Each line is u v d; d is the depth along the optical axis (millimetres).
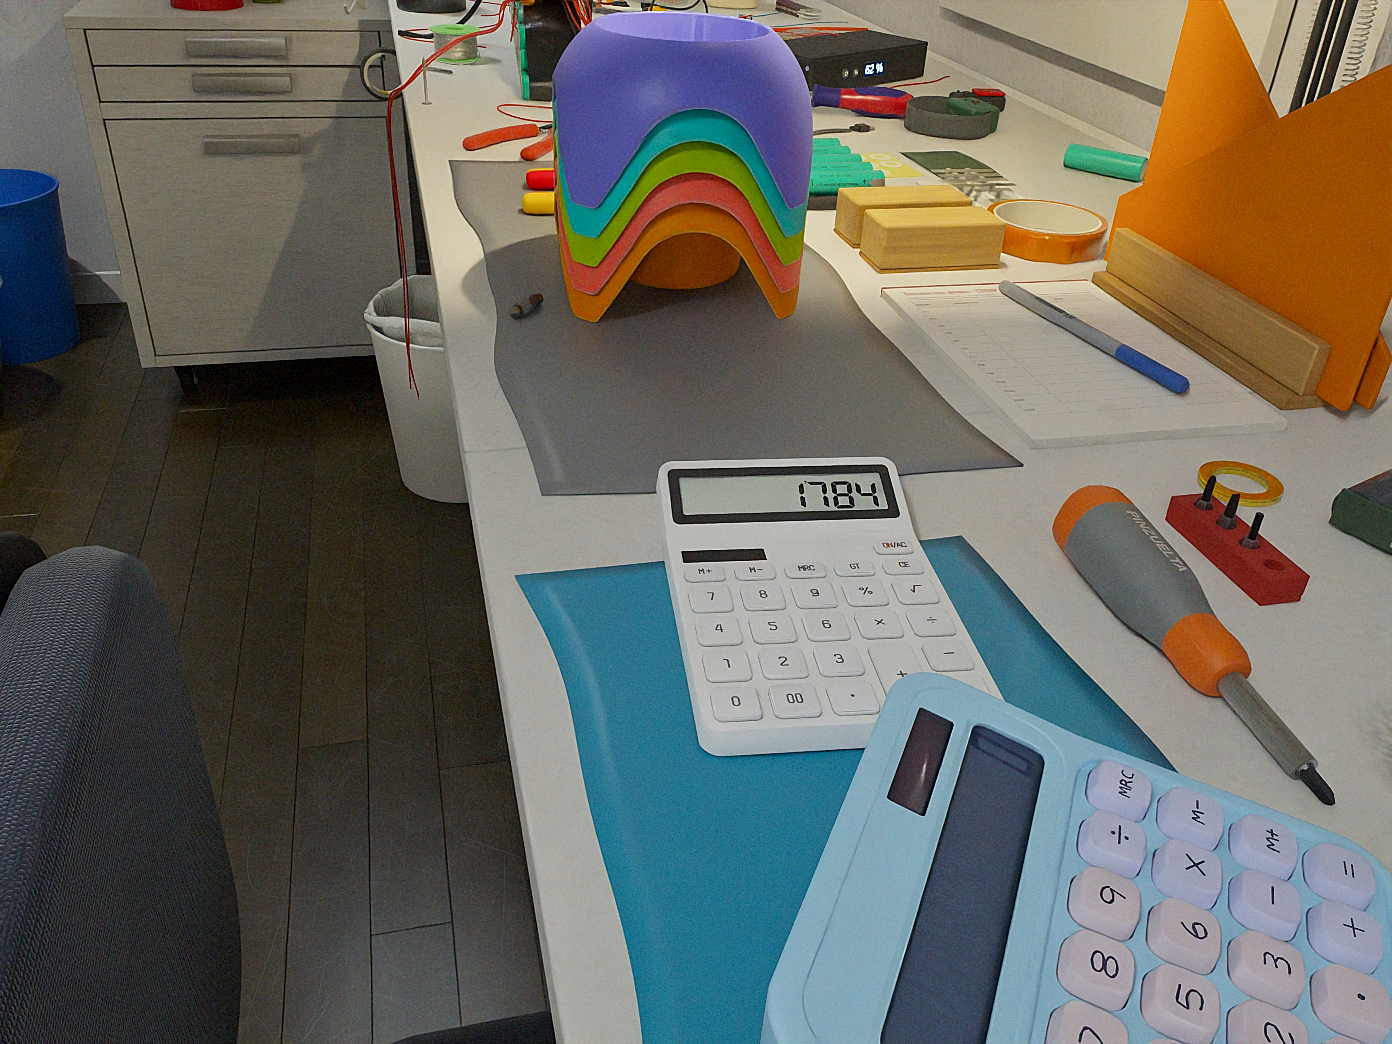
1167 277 727
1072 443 582
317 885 1241
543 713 395
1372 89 577
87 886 275
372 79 1936
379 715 1473
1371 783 386
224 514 1855
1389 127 569
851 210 824
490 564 470
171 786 369
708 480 491
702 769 374
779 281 688
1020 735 353
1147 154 1110
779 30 1613
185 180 1947
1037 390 624
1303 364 624
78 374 2257
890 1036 265
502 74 1281
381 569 1747
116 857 301
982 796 333
